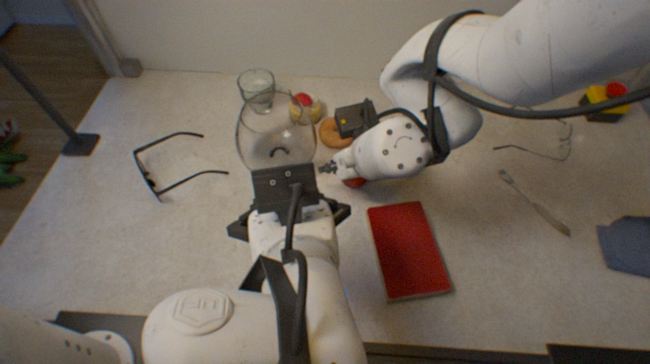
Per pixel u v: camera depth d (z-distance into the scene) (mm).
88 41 843
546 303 601
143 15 822
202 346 212
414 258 619
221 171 733
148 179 702
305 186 368
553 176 753
